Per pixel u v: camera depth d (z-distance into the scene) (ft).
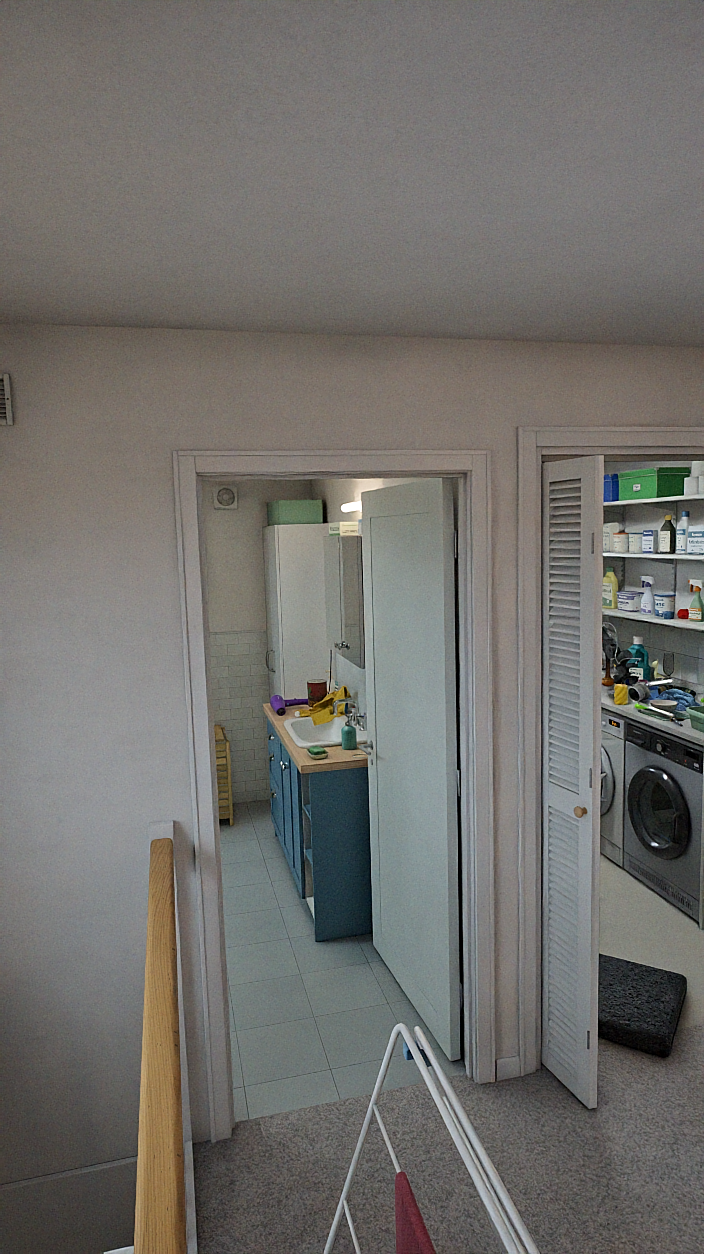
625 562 16.156
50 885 7.039
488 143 3.687
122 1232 7.513
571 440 7.772
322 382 7.134
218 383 6.908
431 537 8.233
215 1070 7.589
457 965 8.565
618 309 6.570
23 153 3.652
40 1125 7.263
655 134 3.648
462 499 7.694
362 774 11.260
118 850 7.155
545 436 7.698
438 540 8.065
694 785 11.440
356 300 6.101
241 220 4.497
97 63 2.982
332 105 3.321
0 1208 7.192
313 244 4.901
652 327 7.200
